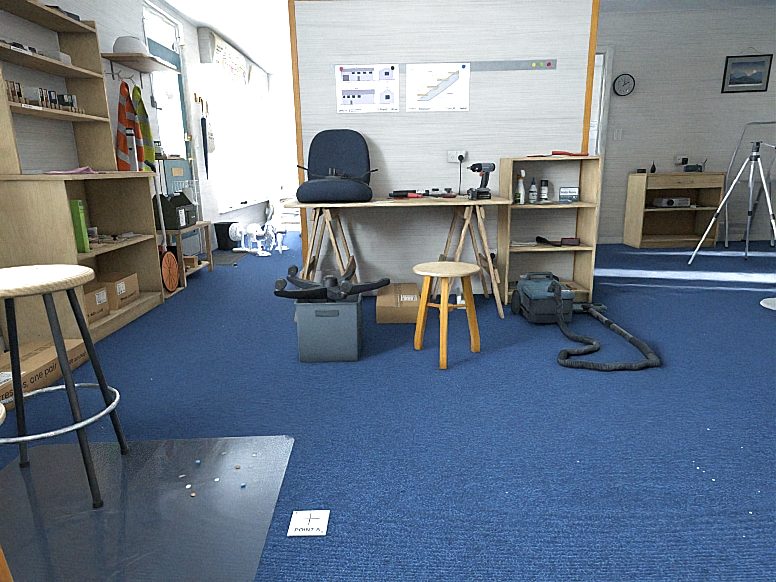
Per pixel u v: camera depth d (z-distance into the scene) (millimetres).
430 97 3631
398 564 1298
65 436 1955
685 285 4099
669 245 5839
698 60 5792
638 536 1387
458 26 3537
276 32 6180
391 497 1553
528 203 3647
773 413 2044
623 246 5998
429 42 3558
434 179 3759
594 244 3541
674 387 2277
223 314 3511
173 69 4456
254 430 1961
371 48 3565
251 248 5973
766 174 5732
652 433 1899
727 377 2377
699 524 1432
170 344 2934
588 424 1966
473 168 3220
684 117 5922
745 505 1510
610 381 2345
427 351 2750
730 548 1347
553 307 3097
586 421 1989
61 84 3468
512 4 3509
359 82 3609
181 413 2110
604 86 5844
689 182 5608
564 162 3736
